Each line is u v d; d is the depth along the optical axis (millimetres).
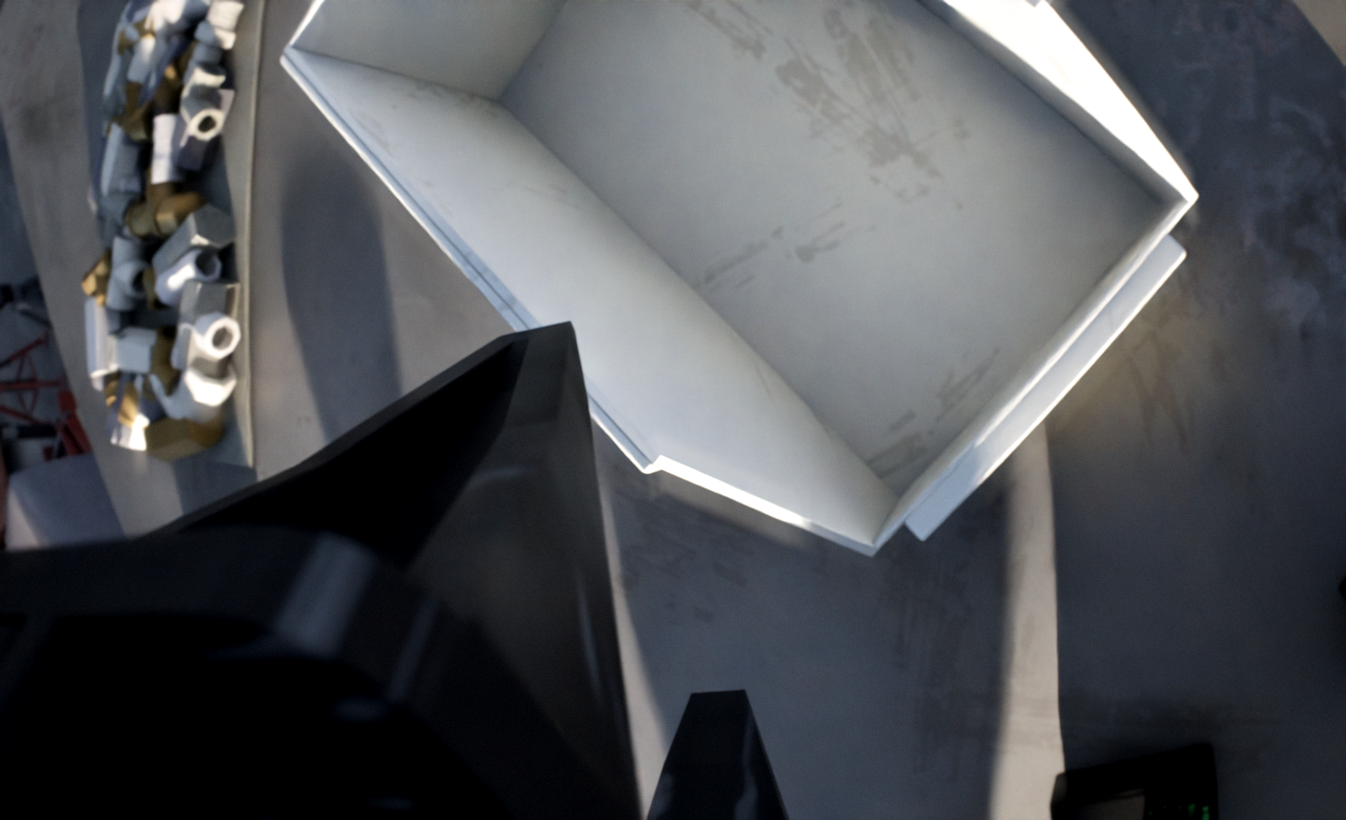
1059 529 291
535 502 58
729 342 324
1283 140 242
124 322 520
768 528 342
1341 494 242
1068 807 267
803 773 342
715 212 337
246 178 462
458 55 339
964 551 308
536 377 93
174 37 462
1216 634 266
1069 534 290
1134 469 278
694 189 340
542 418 80
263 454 475
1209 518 266
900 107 301
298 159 446
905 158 302
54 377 2208
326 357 444
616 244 328
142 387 477
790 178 322
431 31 319
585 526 71
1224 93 251
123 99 479
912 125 300
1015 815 303
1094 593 287
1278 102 241
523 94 372
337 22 283
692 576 358
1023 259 287
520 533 51
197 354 453
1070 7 272
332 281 439
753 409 288
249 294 472
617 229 343
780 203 325
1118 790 262
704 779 149
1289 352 249
